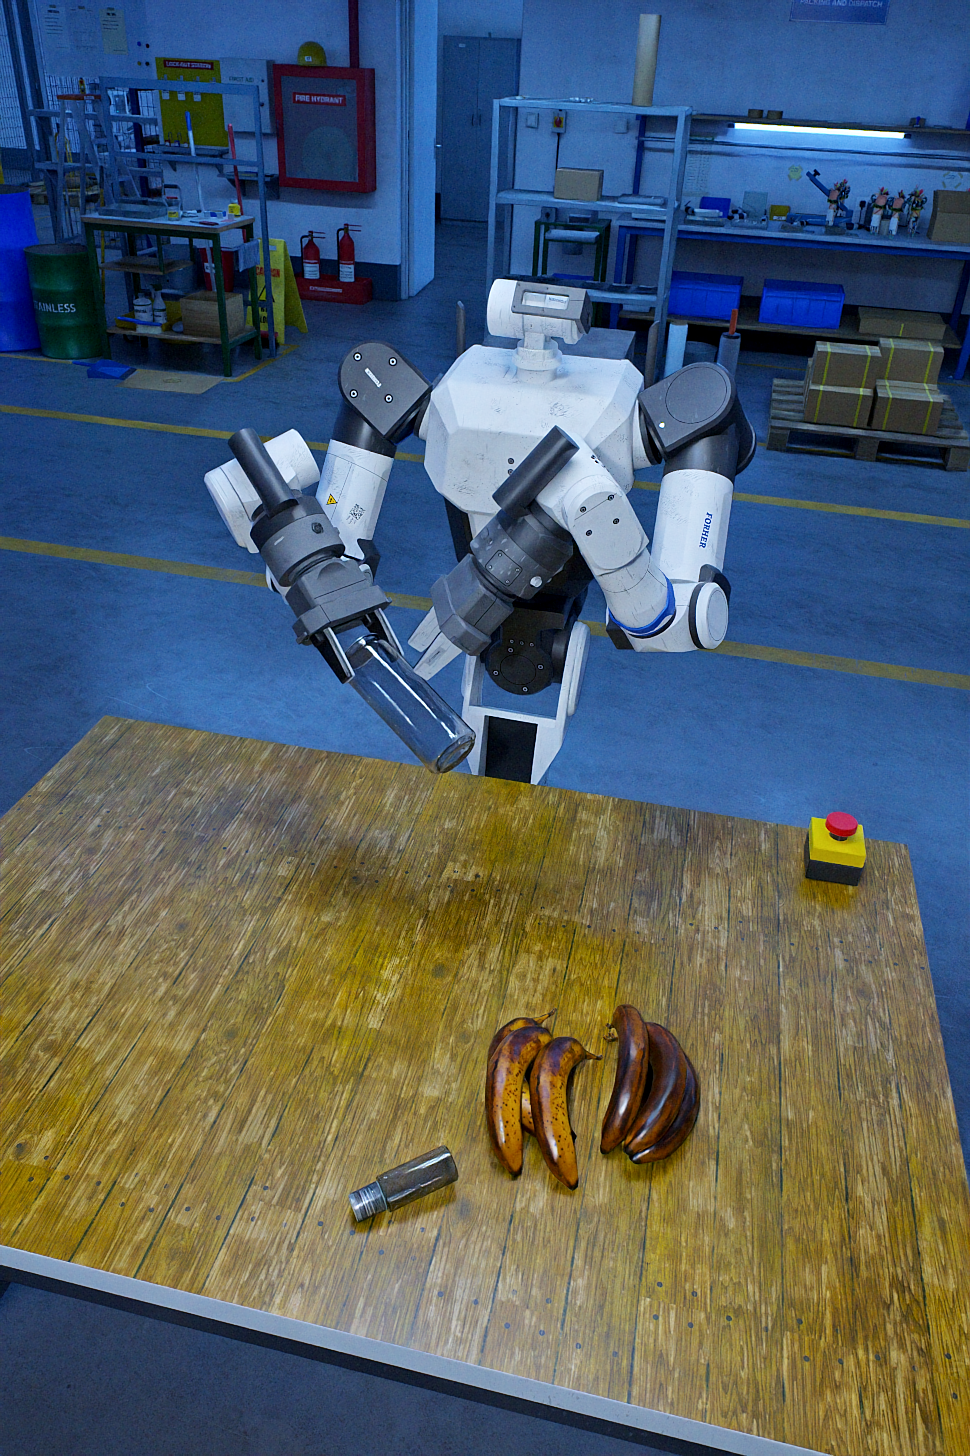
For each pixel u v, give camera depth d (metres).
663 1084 1.061
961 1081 2.175
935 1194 1.041
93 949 1.271
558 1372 0.887
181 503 4.656
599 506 1.060
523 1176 1.039
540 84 7.437
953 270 7.423
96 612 3.759
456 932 1.320
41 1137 1.054
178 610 3.798
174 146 8.203
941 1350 0.915
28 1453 1.542
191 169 8.284
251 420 5.694
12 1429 1.567
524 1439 1.584
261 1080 1.122
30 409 5.699
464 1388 0.932
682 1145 1.076
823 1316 0.935
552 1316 0.926
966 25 6.723
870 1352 0.911
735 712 3.362
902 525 4.784
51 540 4.267
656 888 1.405
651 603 1.199
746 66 7.103
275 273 7.020
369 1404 1.616
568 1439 1.586
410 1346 0.899
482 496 1.400
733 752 3.169
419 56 7.863
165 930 1.303
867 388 5.604
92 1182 1.015
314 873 1.402
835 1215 1.017
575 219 7.398
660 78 7.252
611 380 1.366
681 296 7.396
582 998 1.237
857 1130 1.099
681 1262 0.972
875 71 6.953
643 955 1.300
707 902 1.386
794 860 1.466
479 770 1.661
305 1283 0.941
